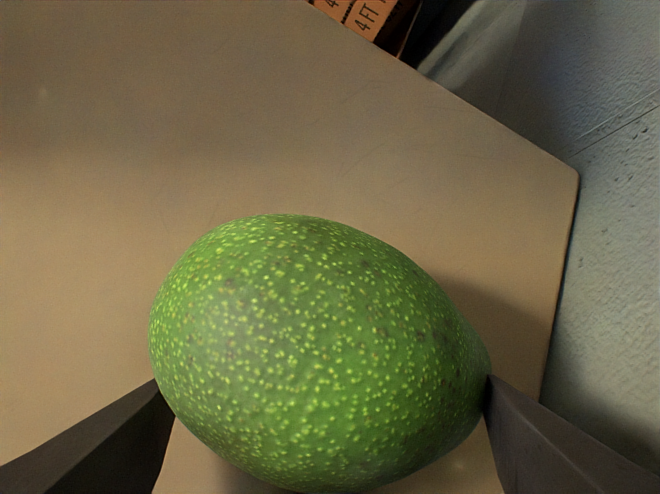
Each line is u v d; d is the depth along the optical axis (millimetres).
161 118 151
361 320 90
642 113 199
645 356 147
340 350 87
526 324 178
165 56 157
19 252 128
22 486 77
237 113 160
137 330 133
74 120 142
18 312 124
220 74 162
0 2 143
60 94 142
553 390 173
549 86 281
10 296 124
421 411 96
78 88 145
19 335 123
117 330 131
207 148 154
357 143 174
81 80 146
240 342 87
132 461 100
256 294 88
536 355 176
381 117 180
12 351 121
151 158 147
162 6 161
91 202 137
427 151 184
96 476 88
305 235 97
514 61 344
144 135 148
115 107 147
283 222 100
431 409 98
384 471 98
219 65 163
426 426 98
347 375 87
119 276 135
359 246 100
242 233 97
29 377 121
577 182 208
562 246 194
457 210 181
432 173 182
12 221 129
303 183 162
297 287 89
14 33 142
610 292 171
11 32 142
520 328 177
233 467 132
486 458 158
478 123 196
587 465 85
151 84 153
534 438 97
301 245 94
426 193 178
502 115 320
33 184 133
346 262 94
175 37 160
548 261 190
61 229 133
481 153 193
